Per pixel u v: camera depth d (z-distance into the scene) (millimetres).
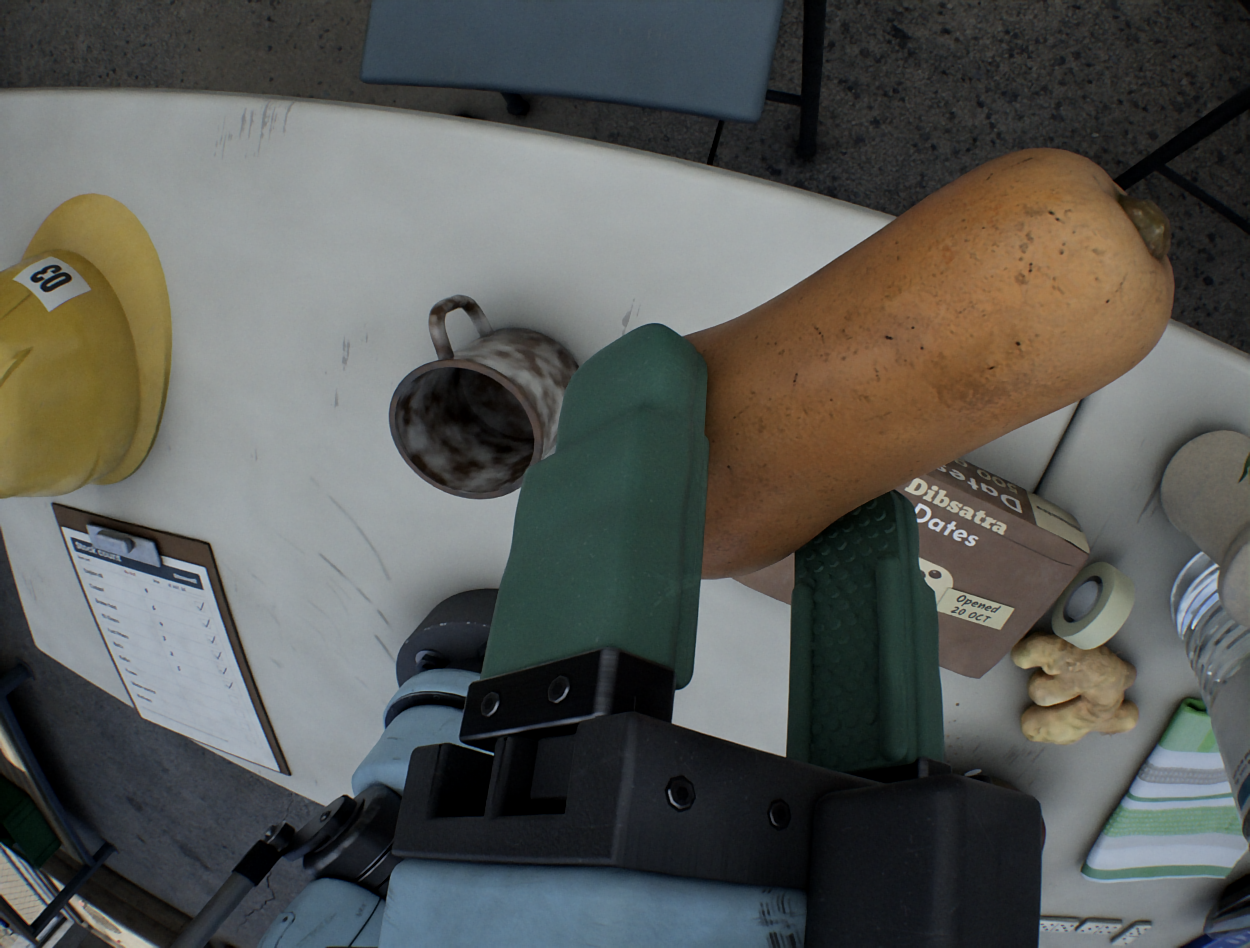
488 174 438
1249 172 857
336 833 397
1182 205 921
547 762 99
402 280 482
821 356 134
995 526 405
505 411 501
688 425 134
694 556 123
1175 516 385
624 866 78
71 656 836
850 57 972
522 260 457
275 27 1142
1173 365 380
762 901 87
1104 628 404
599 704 97
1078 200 102
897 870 85
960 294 114
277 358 534
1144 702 479
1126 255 101
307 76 1175
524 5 630
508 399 497
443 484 445
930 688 154
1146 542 430
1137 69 849
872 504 181
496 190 441
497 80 671
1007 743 524
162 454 612
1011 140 963
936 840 84
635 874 79
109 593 725
